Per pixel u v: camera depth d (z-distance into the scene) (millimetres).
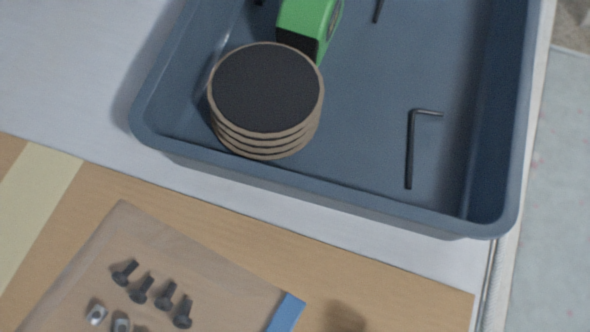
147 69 439
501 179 347
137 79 433
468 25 466
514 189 334
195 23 395
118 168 394
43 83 428
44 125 410
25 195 374
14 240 359
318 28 389
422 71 441
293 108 371
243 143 380
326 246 367
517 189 334
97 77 431
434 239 378
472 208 377
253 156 389
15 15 458
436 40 457
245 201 386
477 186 382
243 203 385
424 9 473
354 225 384
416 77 438
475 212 369
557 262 844
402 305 351
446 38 458
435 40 457
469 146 409
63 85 426
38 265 352
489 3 480
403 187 391
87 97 421
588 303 816
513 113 364
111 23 456
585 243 861
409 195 388
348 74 436
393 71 439
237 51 392
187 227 369
